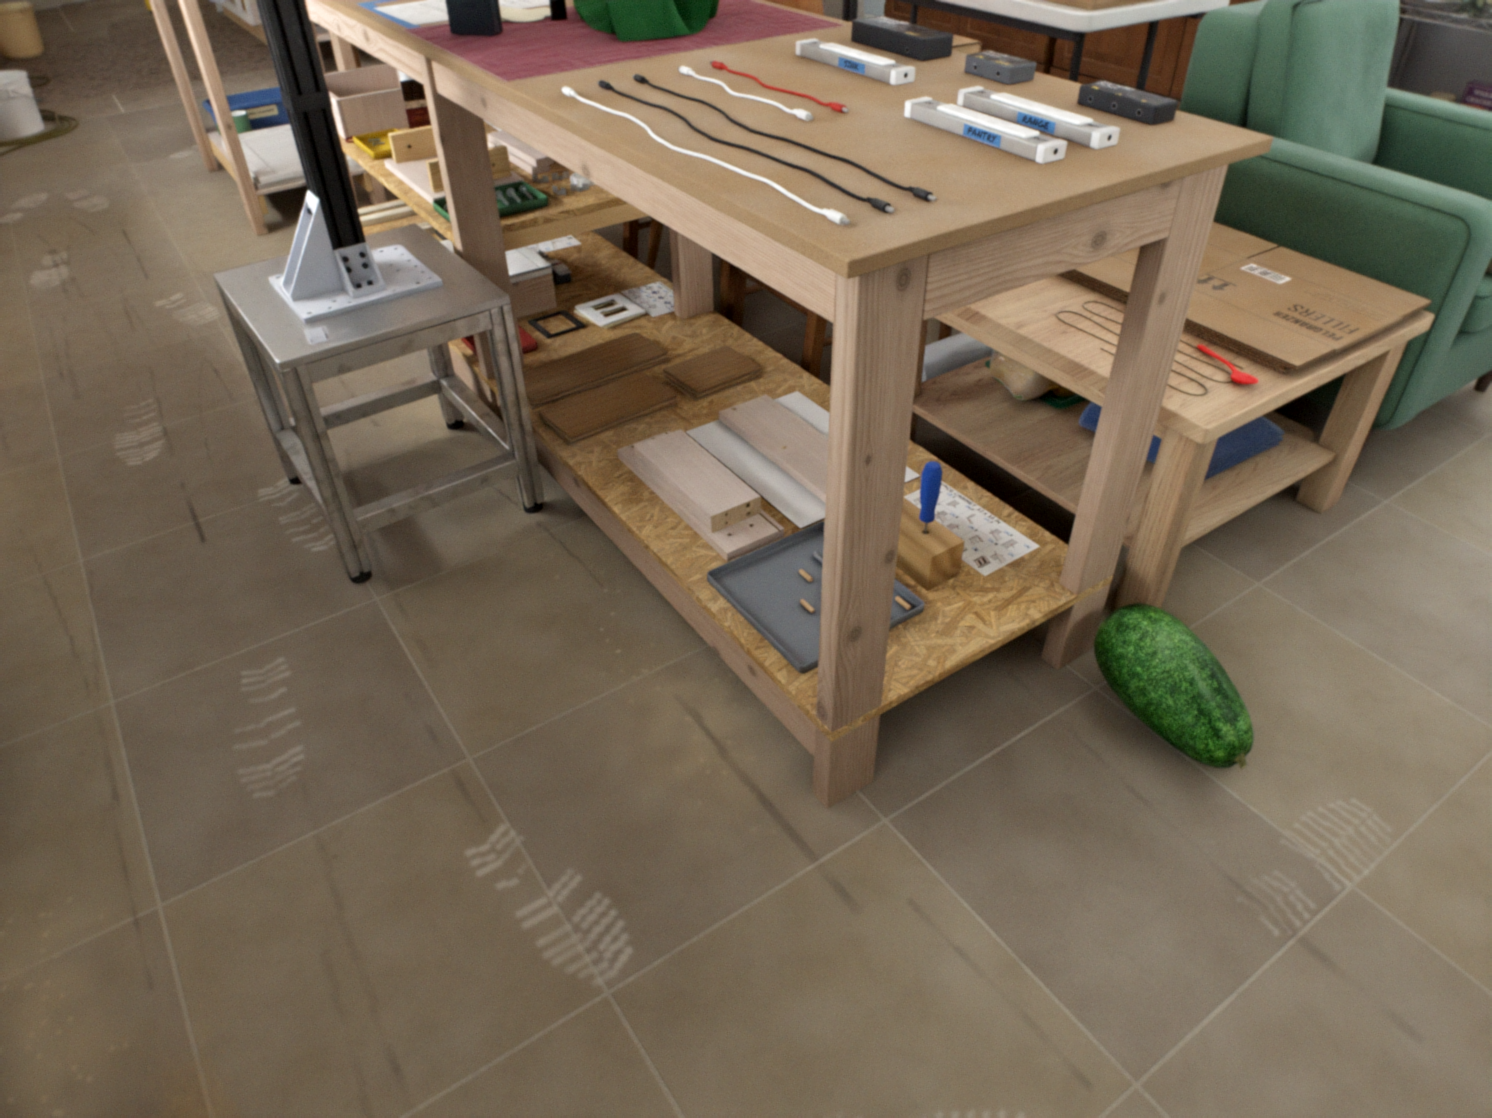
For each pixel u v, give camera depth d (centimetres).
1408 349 185.0
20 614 180.1
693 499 167.7
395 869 137.8
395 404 215.7
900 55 147.7
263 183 317.9
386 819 144.4
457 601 181.7
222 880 136.5
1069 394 205.6
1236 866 136.4
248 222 335.0
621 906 133.1
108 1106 112.8
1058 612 154.9
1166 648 148.9
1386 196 179.2
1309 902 131.8
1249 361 160.9
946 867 137.2
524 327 231.0
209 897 134.4
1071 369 162.7
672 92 131.1
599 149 130.3
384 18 176.3
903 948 127.9
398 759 153.1
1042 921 130.5
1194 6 250.4
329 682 166.0
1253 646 170.1
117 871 137.6
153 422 232.8
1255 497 180.4
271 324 166.1
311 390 161.1
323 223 167.1
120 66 525.4
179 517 203.0
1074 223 107.1
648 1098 113.7
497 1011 121.9
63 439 227.6
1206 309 170.7
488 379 211.9
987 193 100.3
